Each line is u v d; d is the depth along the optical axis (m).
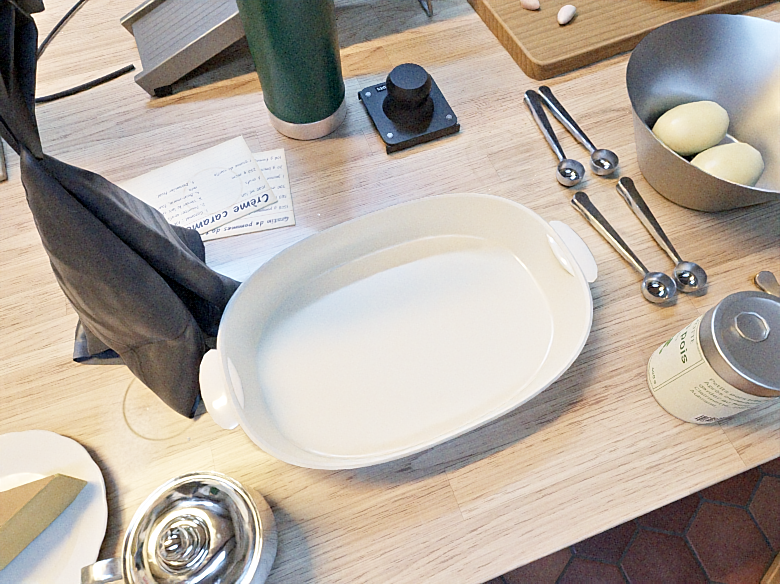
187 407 0.430
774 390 0.341
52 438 0.422
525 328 0.470
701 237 0.522
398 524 0.405
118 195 0.371
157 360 0.419
